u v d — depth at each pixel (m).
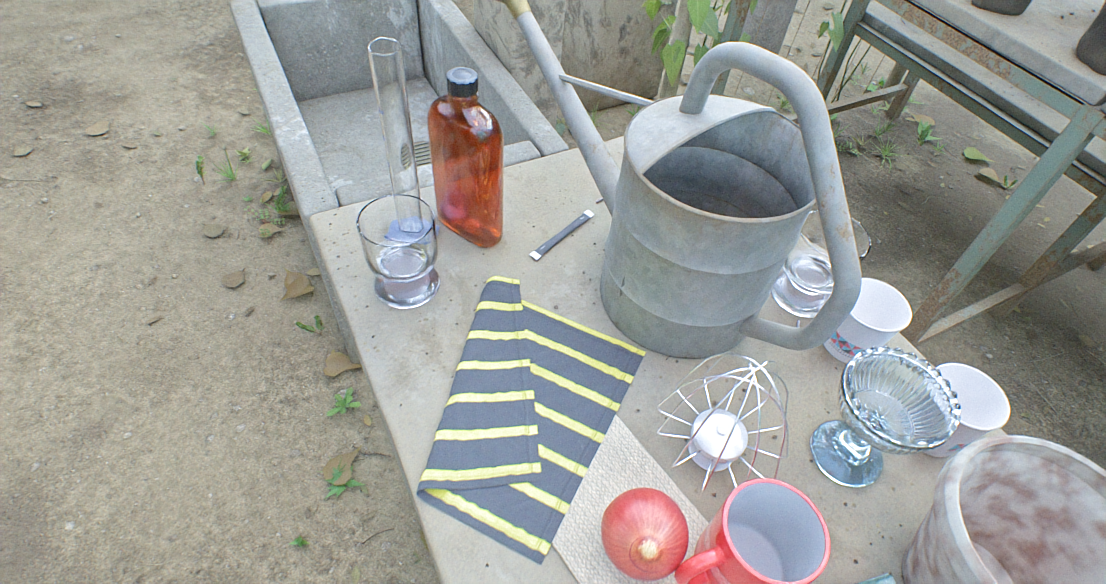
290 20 1.520
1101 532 0.475
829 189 0.496
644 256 0.596
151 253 1.552
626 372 0.660
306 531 1.146
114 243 1.565
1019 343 1.563
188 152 1.805
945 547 0.442
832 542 0.558
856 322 0.642
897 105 2.153
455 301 0.708
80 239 1.567
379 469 1.232
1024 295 1.530
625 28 1.899
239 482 1.197
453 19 1.494
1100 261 1.738
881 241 1.776
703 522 0.559
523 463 0.581
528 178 0.857
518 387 0.634
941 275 1.706
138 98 1.956
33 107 1.893
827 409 0.649
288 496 1.185
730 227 0.527
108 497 1.161
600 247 0.780
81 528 1.123
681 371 0.667
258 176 1.767
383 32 1.646
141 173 1.735
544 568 0.526
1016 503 0.518
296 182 1.082
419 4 1.634
